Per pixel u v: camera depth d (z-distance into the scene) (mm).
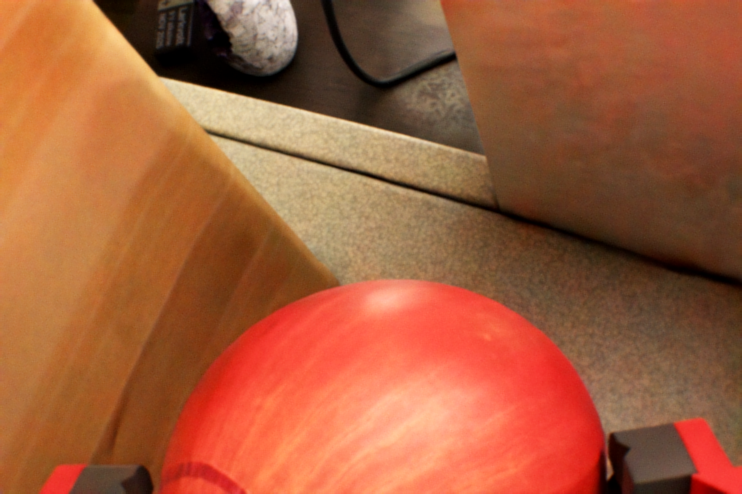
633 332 284
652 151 223
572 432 117
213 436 114
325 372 113
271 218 246
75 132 161
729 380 270
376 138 335
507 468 107
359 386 110
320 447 106
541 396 117
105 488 119
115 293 191
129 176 182
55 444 187
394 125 474
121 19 1414
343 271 319
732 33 160
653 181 239
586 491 115
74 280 176
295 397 111
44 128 153
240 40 449
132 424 215
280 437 108
